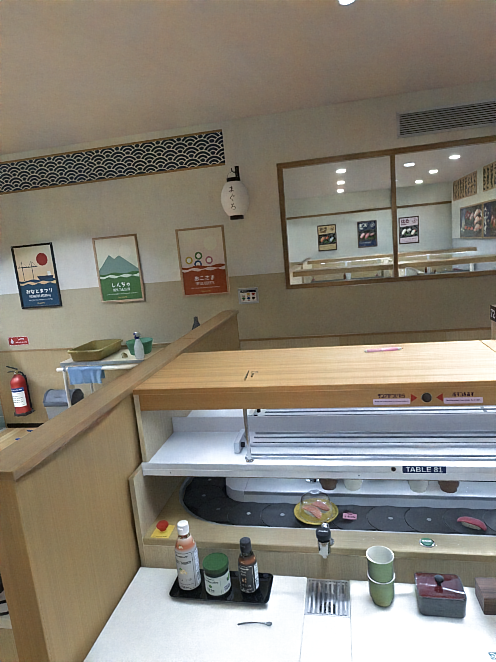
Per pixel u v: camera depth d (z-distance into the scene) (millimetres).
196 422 1752
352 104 3687
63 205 4347
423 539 1337
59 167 4272
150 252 4266
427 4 2215
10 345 4761
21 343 4729
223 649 1148
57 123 3554
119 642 1197
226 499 1685
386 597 1217
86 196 4284
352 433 1612
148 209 4190
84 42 2279
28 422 4885
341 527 1461
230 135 3921
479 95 3501
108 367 3929
